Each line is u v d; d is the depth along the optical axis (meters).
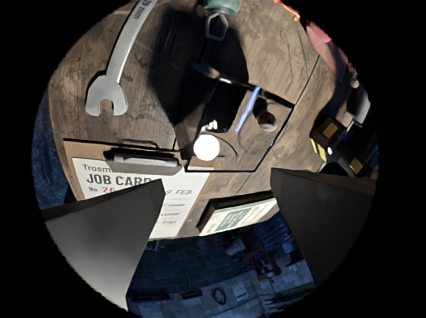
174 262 2.703
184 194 0.263
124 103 0.129
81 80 0.100
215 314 1.858
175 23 0.096
